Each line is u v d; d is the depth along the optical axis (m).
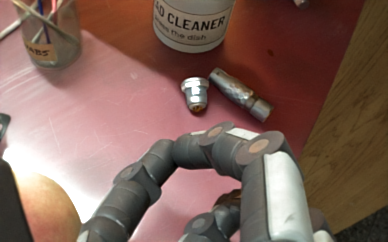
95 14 0.321
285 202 0.097
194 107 0.281
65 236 0.180
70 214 0.190
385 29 0.473
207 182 0.263
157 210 0.250
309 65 0.322
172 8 0.272
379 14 0.462
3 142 0.257
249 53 0.320
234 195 0.185
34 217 0.170
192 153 0.166
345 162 0.744
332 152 0.744
